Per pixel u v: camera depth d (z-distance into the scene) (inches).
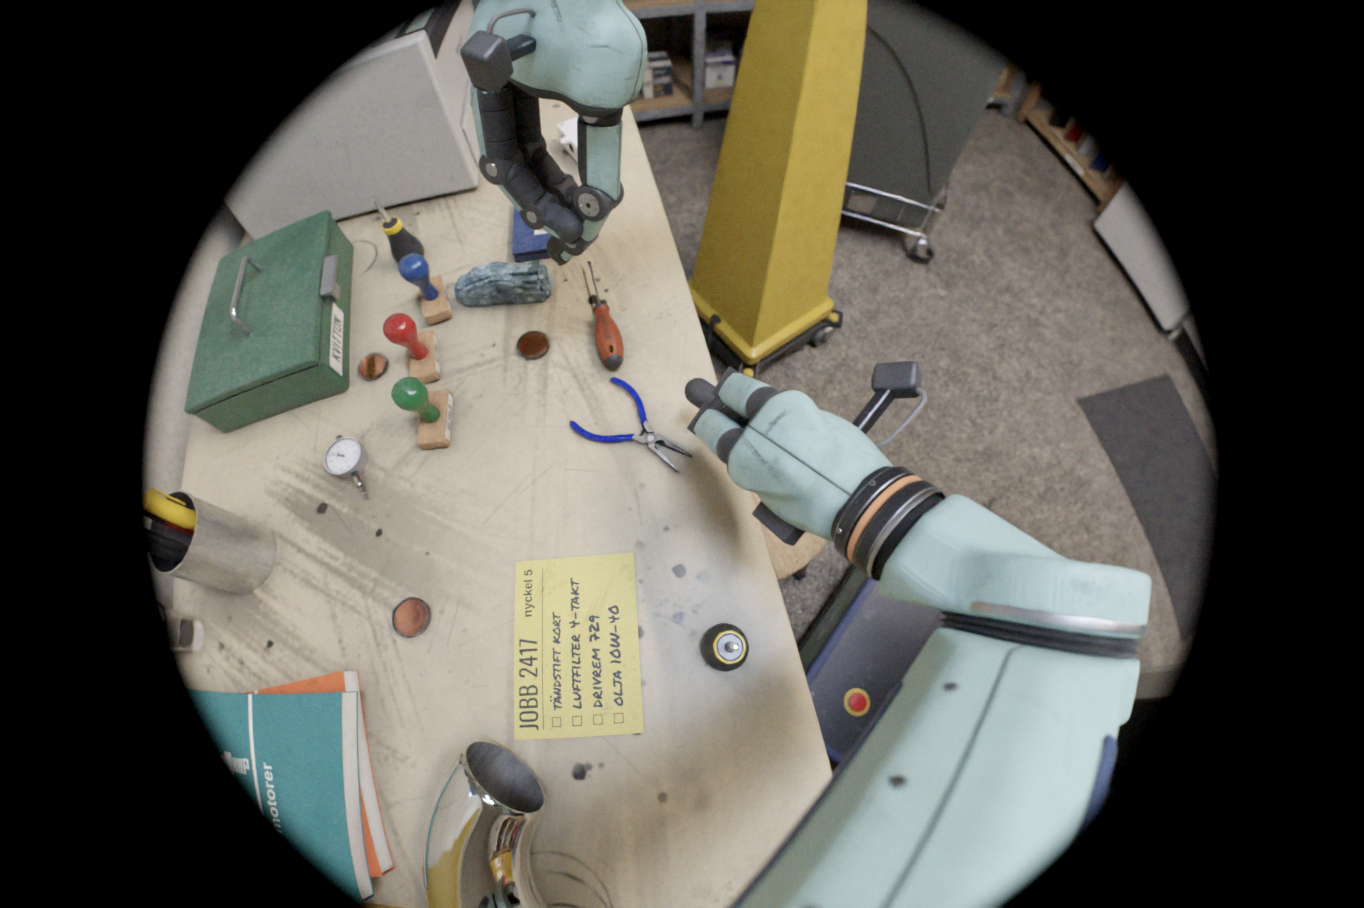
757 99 29.39
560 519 16.69
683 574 15.95
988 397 51.98
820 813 4.46
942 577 7.68
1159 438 49.88
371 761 13.78
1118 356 54.35
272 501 17.01
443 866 10.34
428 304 19.46
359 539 16.45
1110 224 57.94
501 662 14.97
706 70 63.93
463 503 16.93
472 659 15.00
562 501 16.93
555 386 18.66
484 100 10.30
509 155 11.70
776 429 9.60
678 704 14.51
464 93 21.70
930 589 7.78
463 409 18.33
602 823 13.26
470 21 23.05
